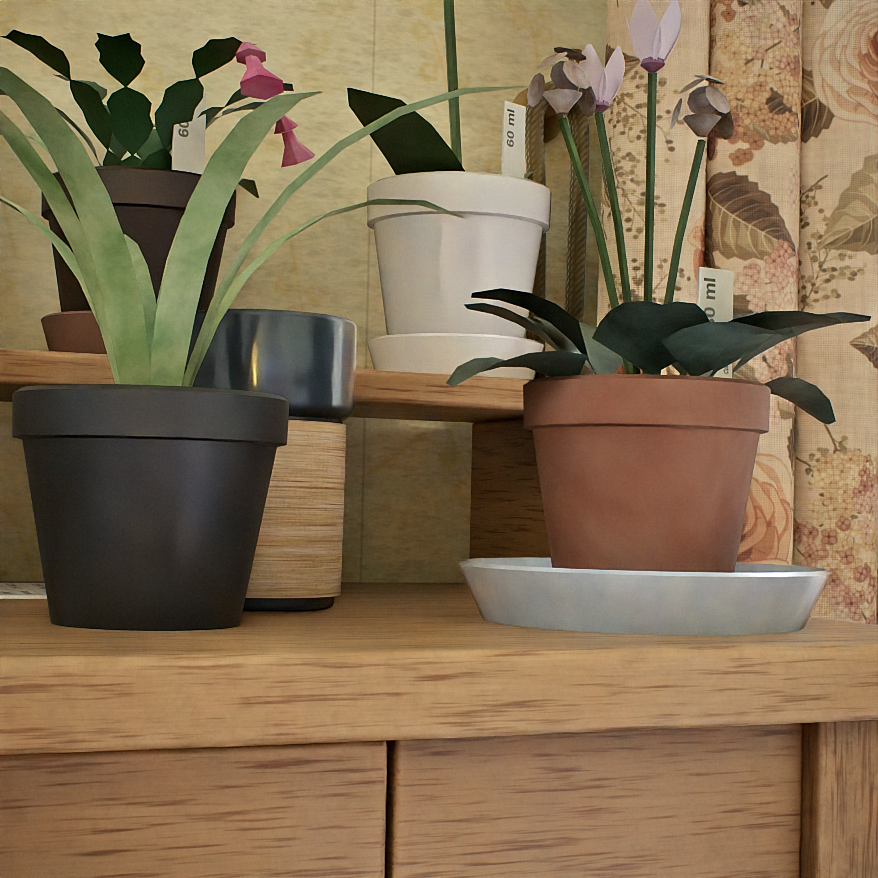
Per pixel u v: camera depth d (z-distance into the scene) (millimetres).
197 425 562
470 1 1020
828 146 919
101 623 570
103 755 504
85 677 474
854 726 610
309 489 688
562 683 537
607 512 637
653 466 630
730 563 654
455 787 553
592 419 632
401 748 546
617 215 696
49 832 496
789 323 630
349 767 536
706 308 656
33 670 468
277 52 968
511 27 1031
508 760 562
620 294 906
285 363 679
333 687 505
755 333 615
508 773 562
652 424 626
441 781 551
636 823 582
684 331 623
